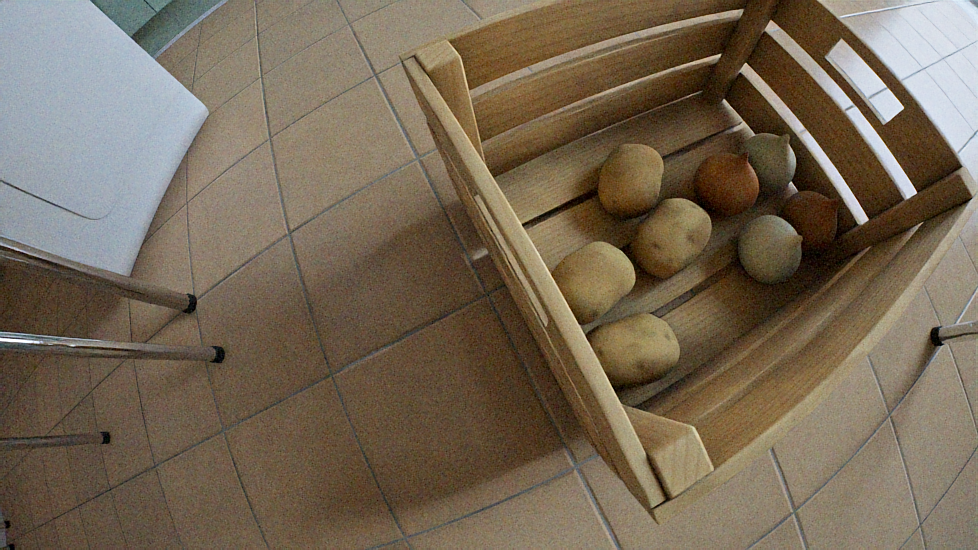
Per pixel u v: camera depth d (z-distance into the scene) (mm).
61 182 261
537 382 338
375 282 382
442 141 214
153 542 334
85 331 447
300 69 499
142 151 376
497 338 353
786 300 310
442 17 484
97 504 358
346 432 347
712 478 119
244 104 501
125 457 372
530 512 308
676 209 300
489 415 336
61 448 397
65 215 281
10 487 399
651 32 431
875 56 159
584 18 212
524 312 285
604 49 259
